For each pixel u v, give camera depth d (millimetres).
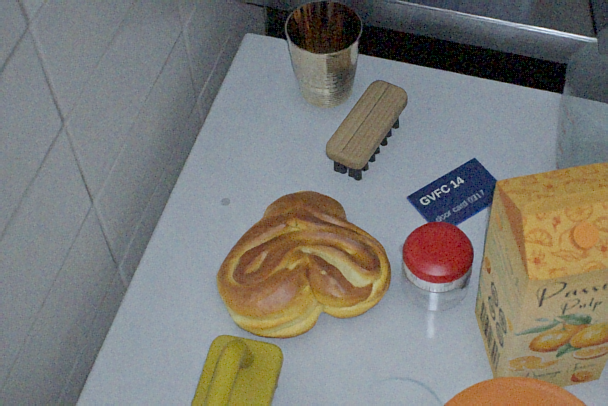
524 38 1074
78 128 830
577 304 751
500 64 1134
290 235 909
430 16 1082
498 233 774
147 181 1011
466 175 1004
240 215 975
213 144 1025
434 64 1161
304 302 882
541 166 1015
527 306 737
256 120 1044
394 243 960
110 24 846
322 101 1043
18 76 714
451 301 908
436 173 1008
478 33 1085
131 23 889
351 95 1065
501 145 1030
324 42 1057
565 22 1062
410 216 978
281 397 868
